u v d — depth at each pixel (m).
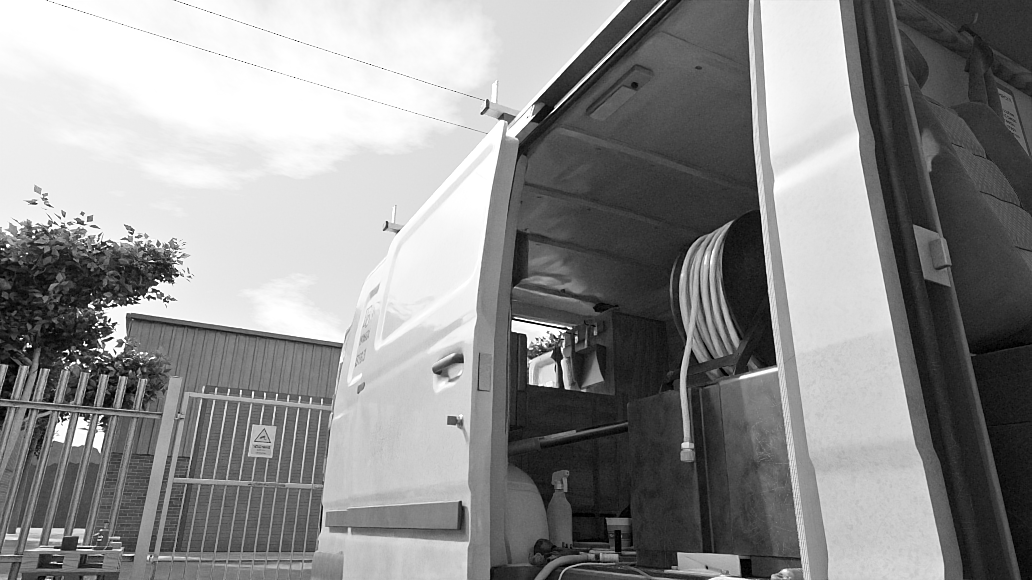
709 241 1.777
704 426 1.522
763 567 1.272
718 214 2.890
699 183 2.598
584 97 2.026
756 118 1.205
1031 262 1.060
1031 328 0.922
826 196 0.922
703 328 1.688
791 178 0.986
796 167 0.987
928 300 0.824
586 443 3.213
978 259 0.947
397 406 2.169
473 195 2.056
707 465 1.492
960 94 1.659
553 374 4.666
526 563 1.848
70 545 4.807
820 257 0.913
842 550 0.821
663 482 1.555
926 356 0.802
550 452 3.102
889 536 0.772
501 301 2.042
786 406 1.016
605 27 1.847
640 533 1.594
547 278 3.671
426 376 1.976
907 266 0.844
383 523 2.054
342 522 2.777
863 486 0.809
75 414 5.756
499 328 2.010
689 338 1.622
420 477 1.870
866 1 0.999
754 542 1.296
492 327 1.783
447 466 1.715
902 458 0.771
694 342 1.687
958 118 1.290
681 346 3.708
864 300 0.842
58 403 5.722
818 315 0.899
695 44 1.870
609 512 3.158
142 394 6.053
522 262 2.258
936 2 1.689
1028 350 0.871
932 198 0.946
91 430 5.779
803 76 1.014
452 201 2.250
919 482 0.751
